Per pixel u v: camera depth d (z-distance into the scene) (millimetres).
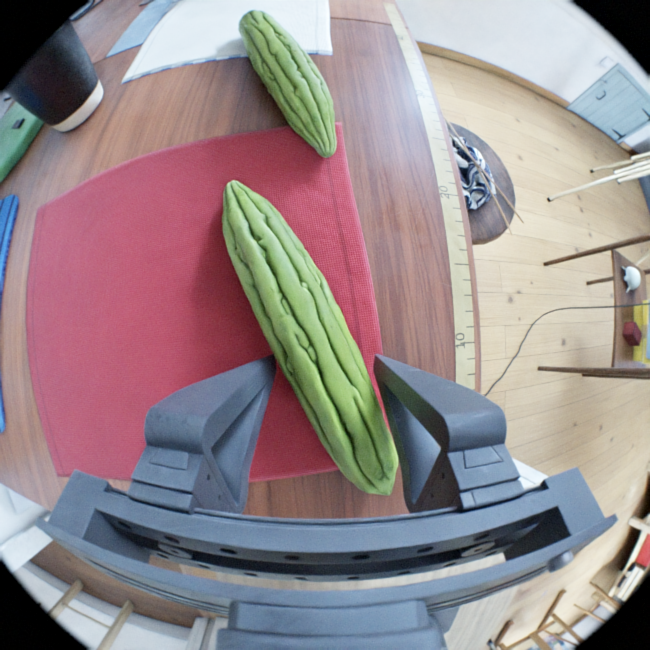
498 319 974
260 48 128
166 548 54
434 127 174
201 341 151
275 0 170
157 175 152
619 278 637
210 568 62
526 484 312
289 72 128
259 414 118
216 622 742
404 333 162
